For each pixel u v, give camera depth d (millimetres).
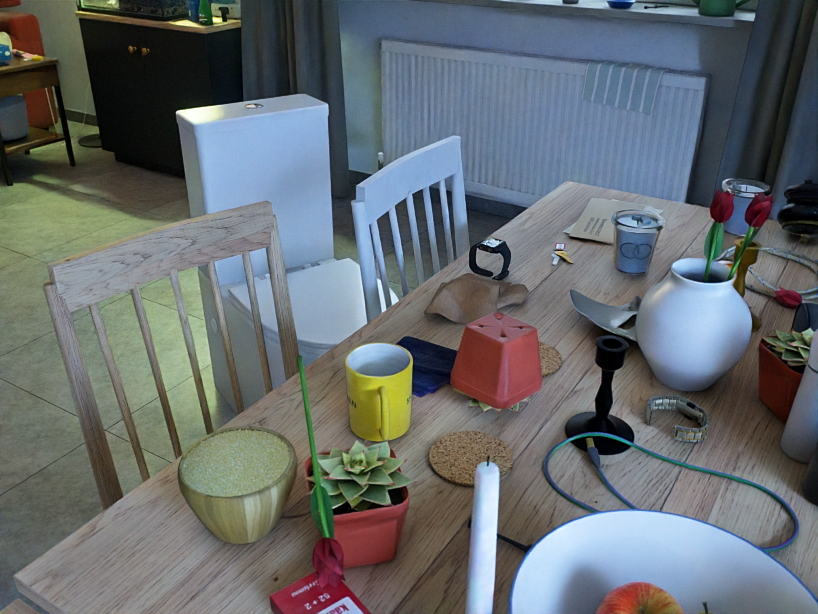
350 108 3883
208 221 1277
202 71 3672
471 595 622
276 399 1053
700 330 998
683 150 2990
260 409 1033
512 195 3460
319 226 2222
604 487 901
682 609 714
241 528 792
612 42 3082
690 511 867
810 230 1490
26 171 4213
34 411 2306
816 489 869
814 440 920
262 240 1353
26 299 2924
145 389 2407
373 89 3767
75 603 755
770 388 1021
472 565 609
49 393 2388
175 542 825
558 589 708
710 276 1069
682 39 2941
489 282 1340
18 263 3198
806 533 838
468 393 1014
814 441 921
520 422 1010
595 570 727
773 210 2611
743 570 691
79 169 4244
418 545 822
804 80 2434
